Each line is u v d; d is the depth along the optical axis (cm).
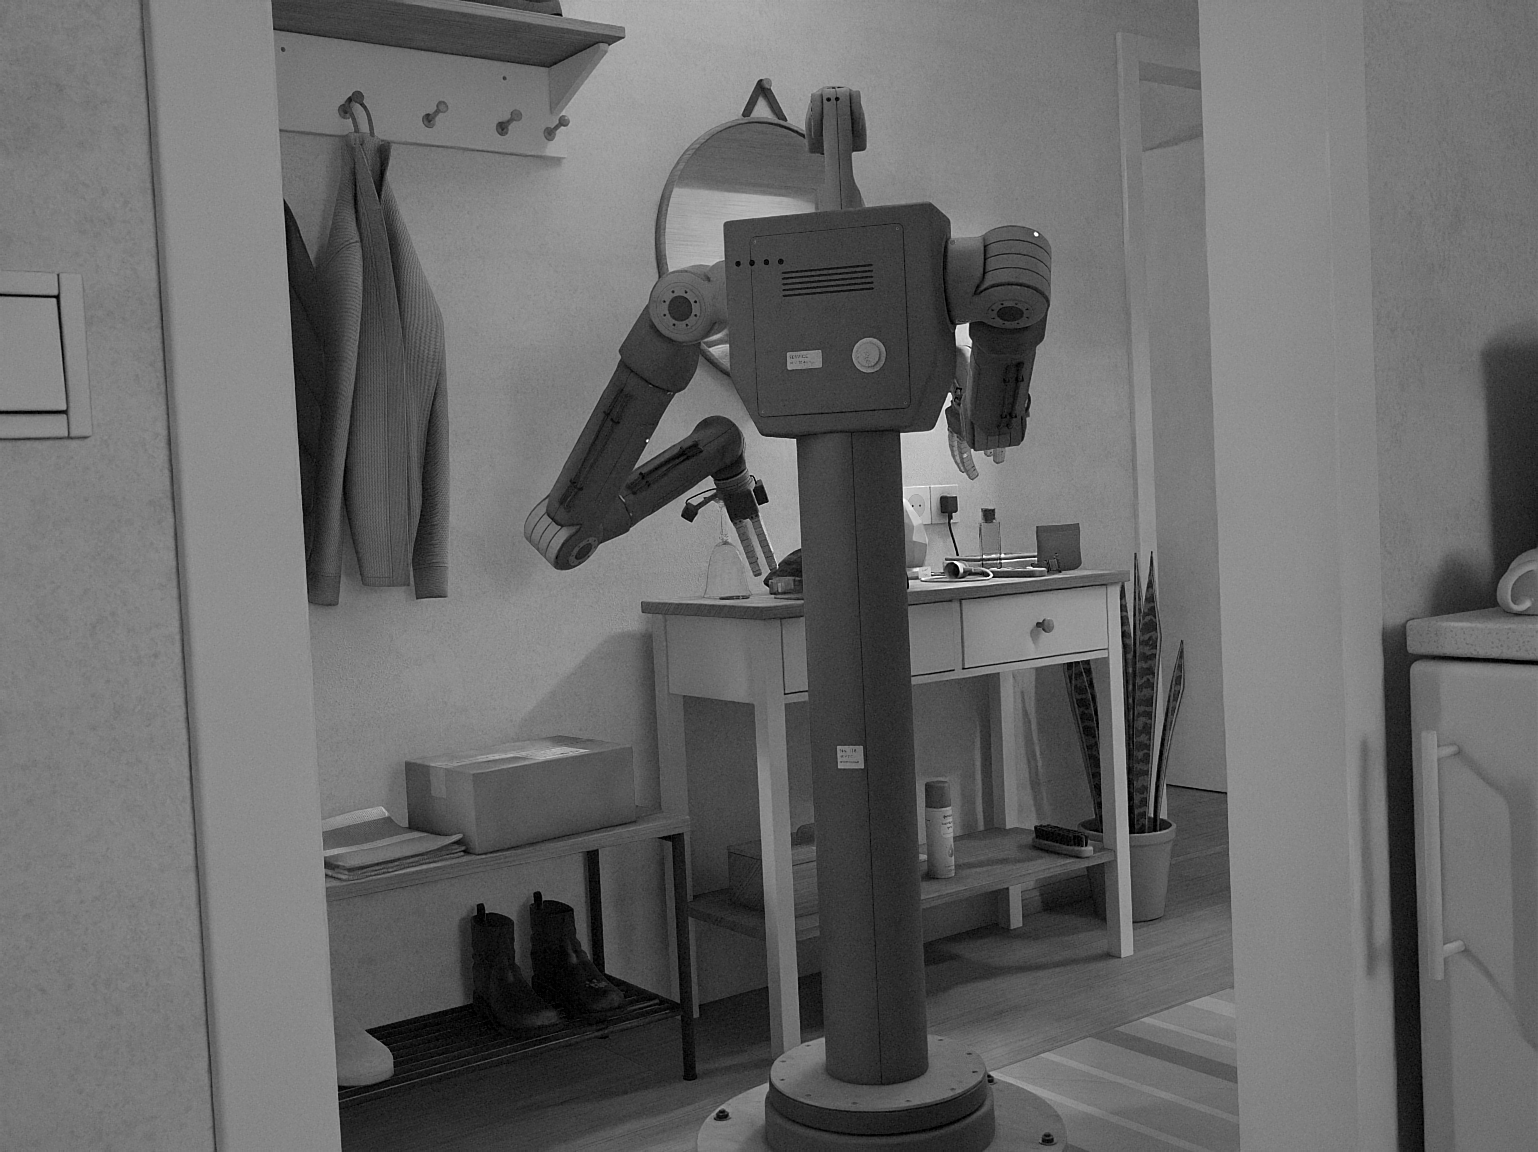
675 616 298.3
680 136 310.0
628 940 304.0
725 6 316.2
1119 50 384.0
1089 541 380.1
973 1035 288.6
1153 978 316.5
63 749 78.7
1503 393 158.7
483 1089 273.4
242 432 82.3
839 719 225.8
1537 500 162.8
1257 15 143.0
